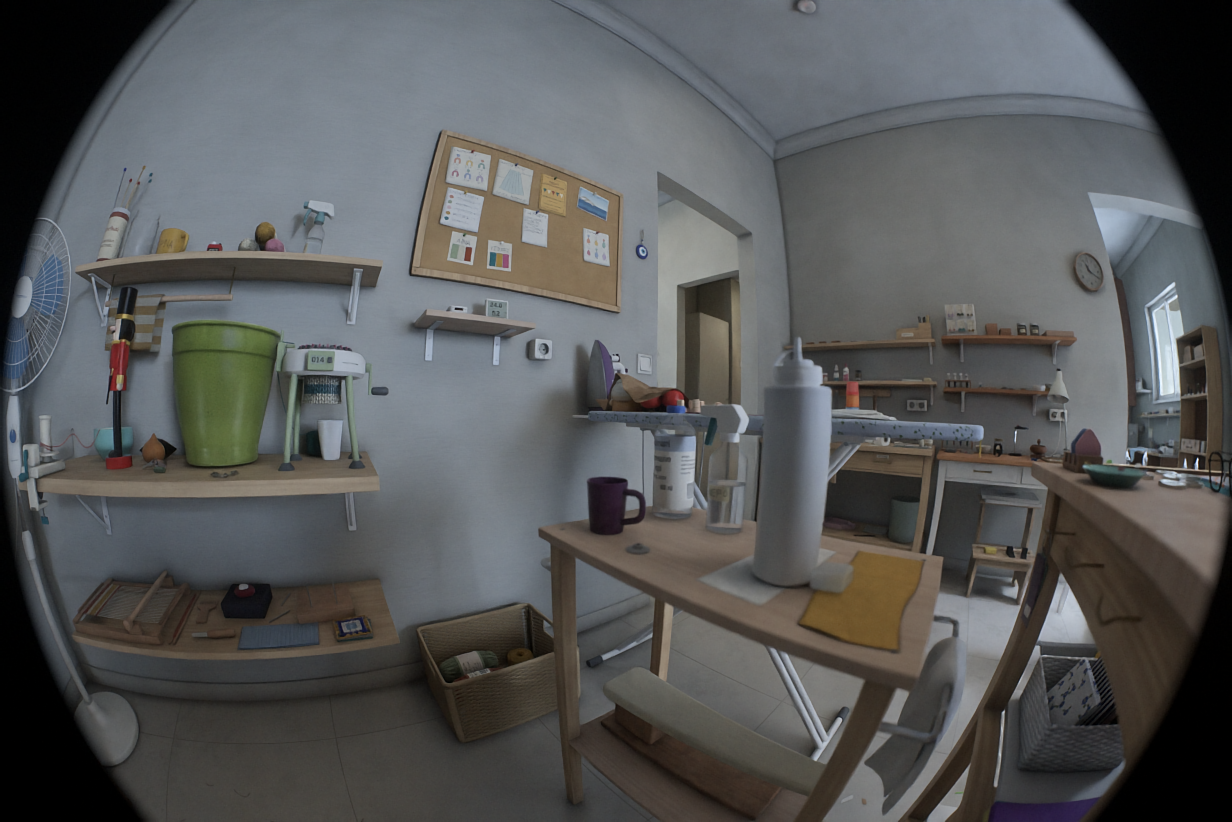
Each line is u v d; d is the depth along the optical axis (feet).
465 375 3.560
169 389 1.584
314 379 1.981
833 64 4.458
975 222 4.589
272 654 1.495
